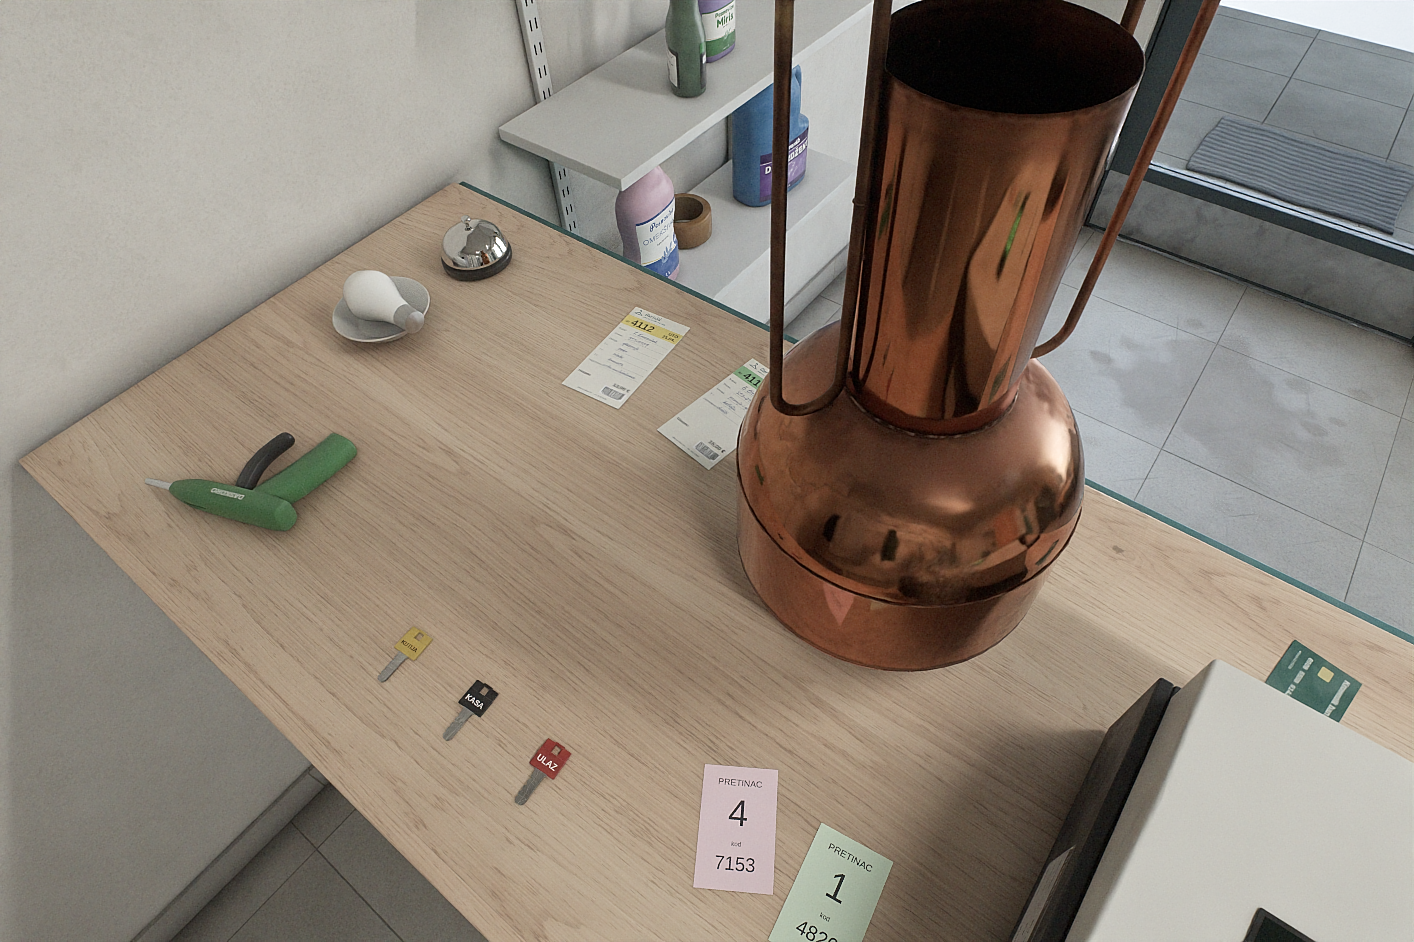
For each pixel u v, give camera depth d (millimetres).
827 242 2218
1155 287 2291
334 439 781
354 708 640
